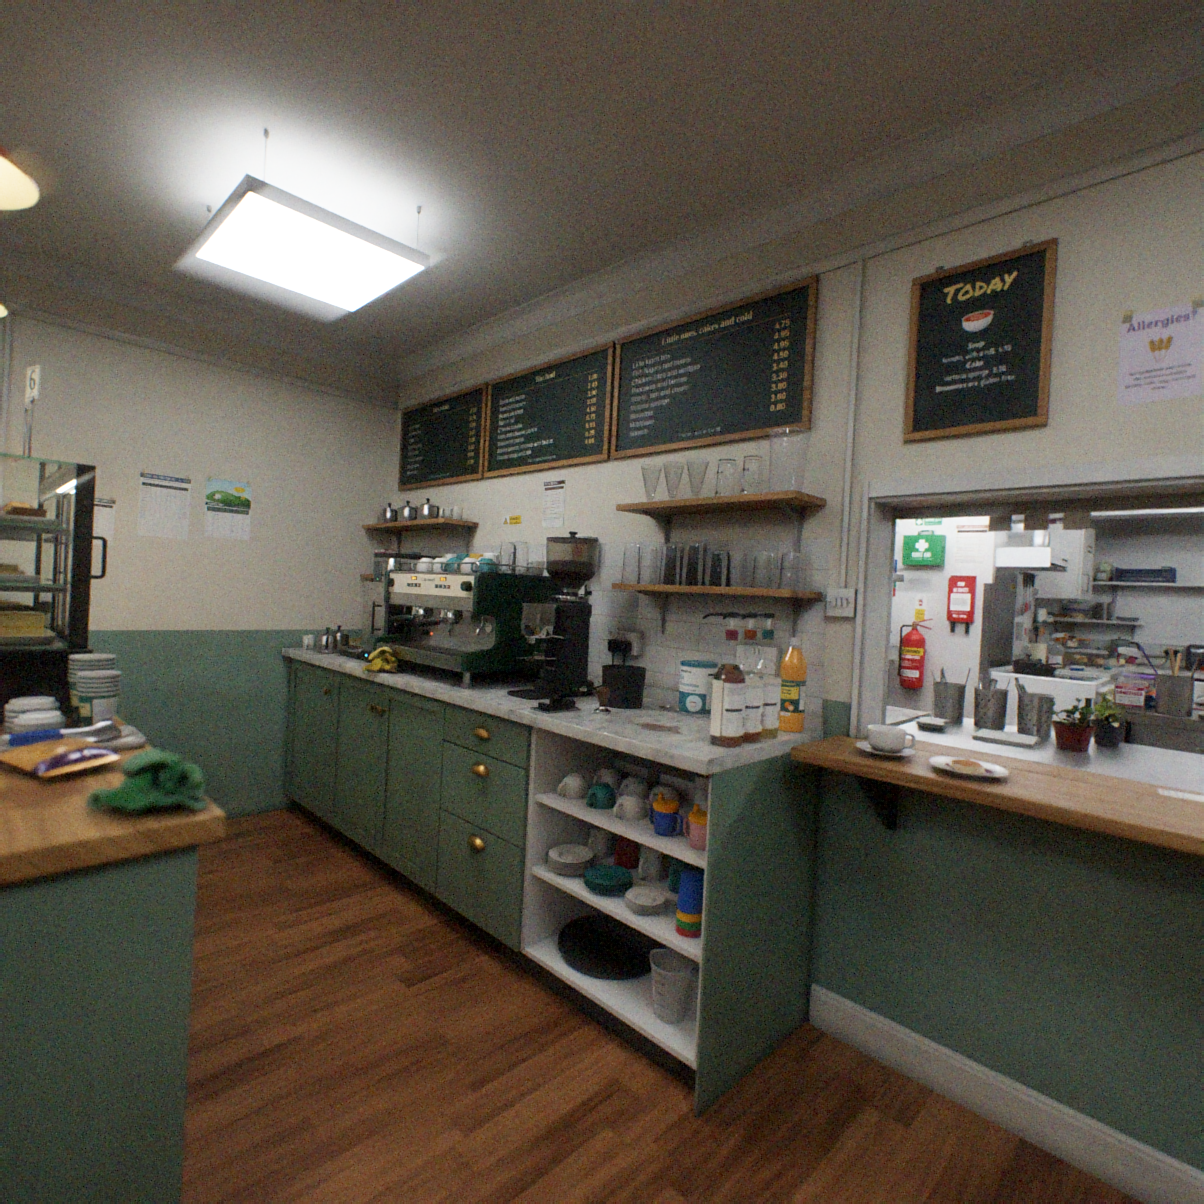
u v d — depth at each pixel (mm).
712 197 2144
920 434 1839
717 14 1471
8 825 928
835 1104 1700
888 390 1926
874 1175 1494
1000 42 1506
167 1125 999
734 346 2294
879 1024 1873
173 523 3215
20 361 2797
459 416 3514
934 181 1854
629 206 2217
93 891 922
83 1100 924
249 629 3479
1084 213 1604
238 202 1969
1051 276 1632
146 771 1009
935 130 1784
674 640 2456
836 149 1888
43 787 1092
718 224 2285
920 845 1824
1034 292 1665
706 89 1690
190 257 2738
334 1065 1745
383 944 2339
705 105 1745
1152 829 1251
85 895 916
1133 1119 1486
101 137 2002
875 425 1949
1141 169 1527
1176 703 2738
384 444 3971
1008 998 1664
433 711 2565
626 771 2341
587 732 1885
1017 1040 1648
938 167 1840
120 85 1782
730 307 2300
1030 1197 1458
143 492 3123
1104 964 1531
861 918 1932
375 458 3934
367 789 2932
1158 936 1466
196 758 3329
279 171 2125
